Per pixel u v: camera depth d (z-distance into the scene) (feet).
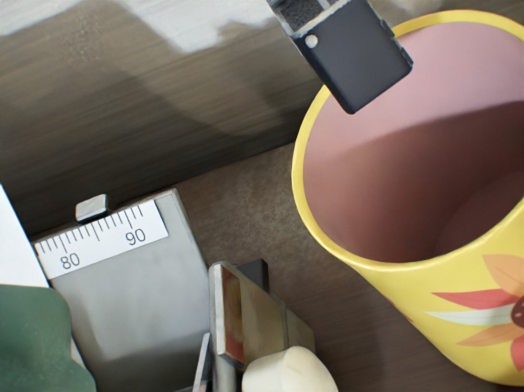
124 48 1.800
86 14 1.742
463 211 1.626
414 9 1.753
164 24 1.762
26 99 1.884
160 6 1.733
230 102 1.903
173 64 1.830
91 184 2.061
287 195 1.833
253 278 1.489
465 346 1.435
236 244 1.838
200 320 1.416
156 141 1.974
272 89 1.882
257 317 1.400
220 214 1.878
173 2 1.728
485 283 1.309
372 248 1.491
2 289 0.622
